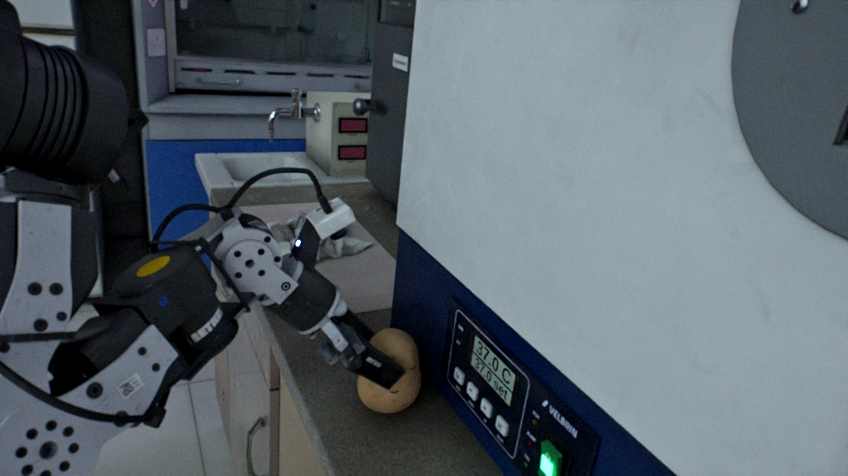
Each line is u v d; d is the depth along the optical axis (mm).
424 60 597
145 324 395
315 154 1495
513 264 483
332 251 982
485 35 494
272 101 2303
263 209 1168
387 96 1156
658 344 353
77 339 381
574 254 415
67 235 368
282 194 1271
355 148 1414
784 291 281
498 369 515
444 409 648
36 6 1893
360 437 593
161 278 411
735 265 303
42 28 1973
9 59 341
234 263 478
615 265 380
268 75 2302
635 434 375
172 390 1915
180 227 2298
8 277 342
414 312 675
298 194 1282
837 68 249
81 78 388
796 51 263
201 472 1608
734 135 298
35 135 361
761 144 281
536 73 437
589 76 388
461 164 547
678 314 338
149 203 2232
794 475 284
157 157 2164
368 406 609
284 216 1144
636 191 359
